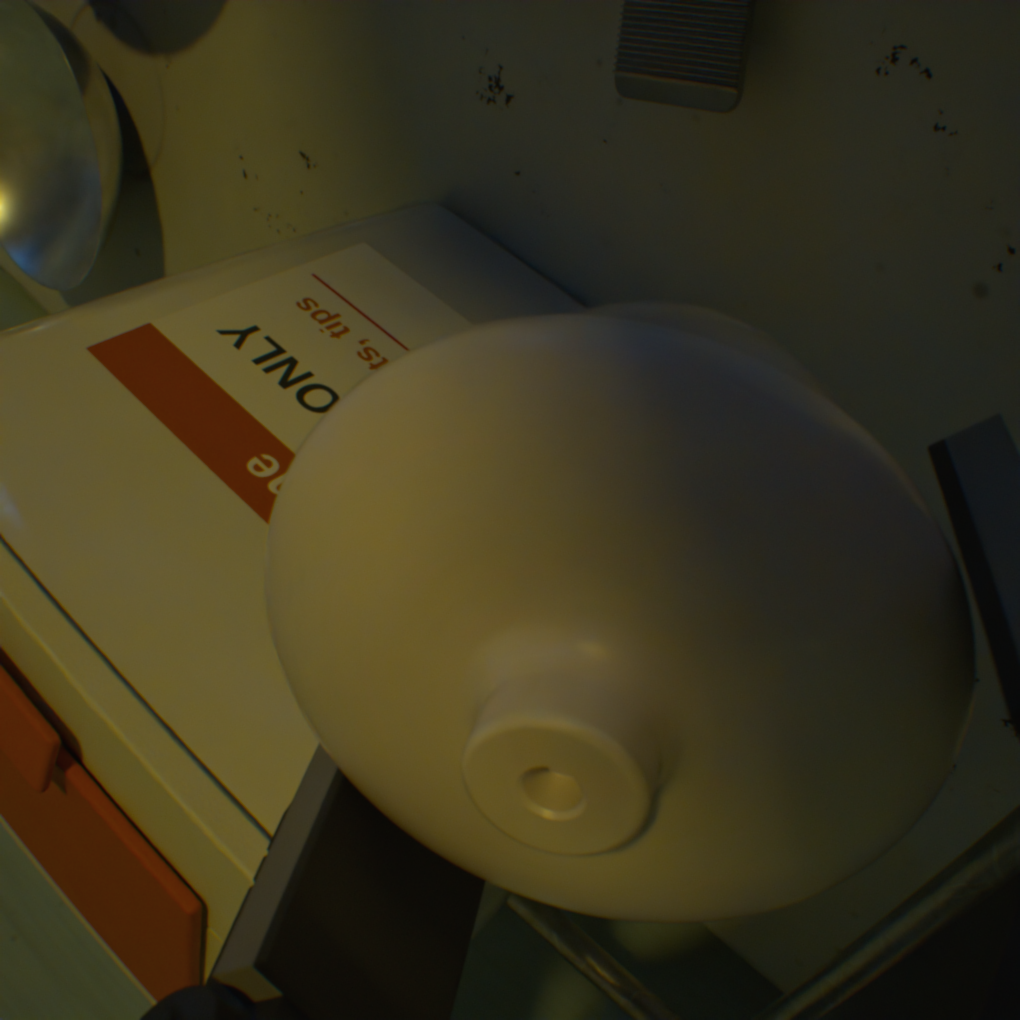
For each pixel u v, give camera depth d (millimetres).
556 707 74
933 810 242
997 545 72
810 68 184
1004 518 74
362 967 92
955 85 169
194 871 138
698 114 203
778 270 208
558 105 222
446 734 88
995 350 186
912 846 251
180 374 183
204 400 181
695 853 87
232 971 84
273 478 173
